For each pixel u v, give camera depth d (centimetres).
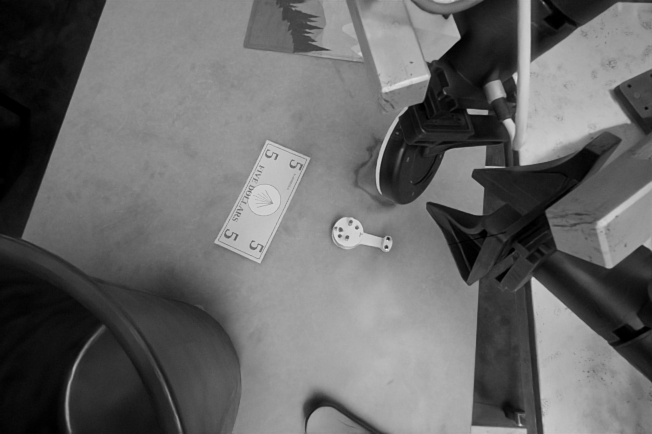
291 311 41.4
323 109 47.4
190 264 42.8
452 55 20.7
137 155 46.3
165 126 47.2
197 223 44.0
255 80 48.6
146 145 46.6
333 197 44.5
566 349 41.9
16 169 147.6
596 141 20.3
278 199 44.5
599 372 41.3
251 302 41.7
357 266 42.5
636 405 40.4
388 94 16.4
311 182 45.0
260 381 39.7
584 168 21.3
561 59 51.1
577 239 14.5
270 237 43.3
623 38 51.7
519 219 19.0
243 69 49.0
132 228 44.0
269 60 49.3
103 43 50.4
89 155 46.4
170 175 45.6
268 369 39.9
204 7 51.6
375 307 41.3
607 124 48.6
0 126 152.4
